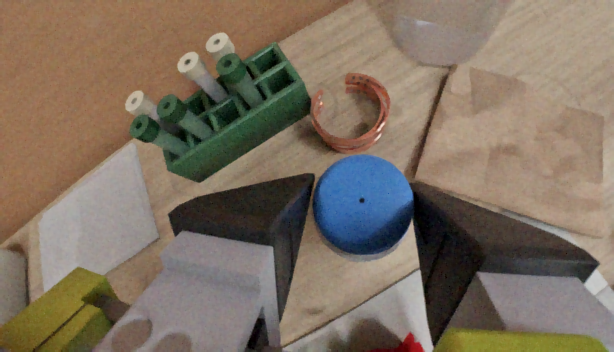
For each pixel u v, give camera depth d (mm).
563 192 147
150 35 205
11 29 141
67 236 242
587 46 183
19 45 151
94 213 241
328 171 91
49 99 197
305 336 168
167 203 230
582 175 148
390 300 163
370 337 158
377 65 224
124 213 230
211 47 161
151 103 170
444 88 190
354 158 90
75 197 256
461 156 174
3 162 215
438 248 61
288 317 176
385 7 244
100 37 183
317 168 207
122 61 211
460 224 53
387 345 154
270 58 209
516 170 158
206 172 217
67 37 167
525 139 172
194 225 51
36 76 175
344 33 244
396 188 82
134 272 216
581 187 145
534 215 147
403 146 196
